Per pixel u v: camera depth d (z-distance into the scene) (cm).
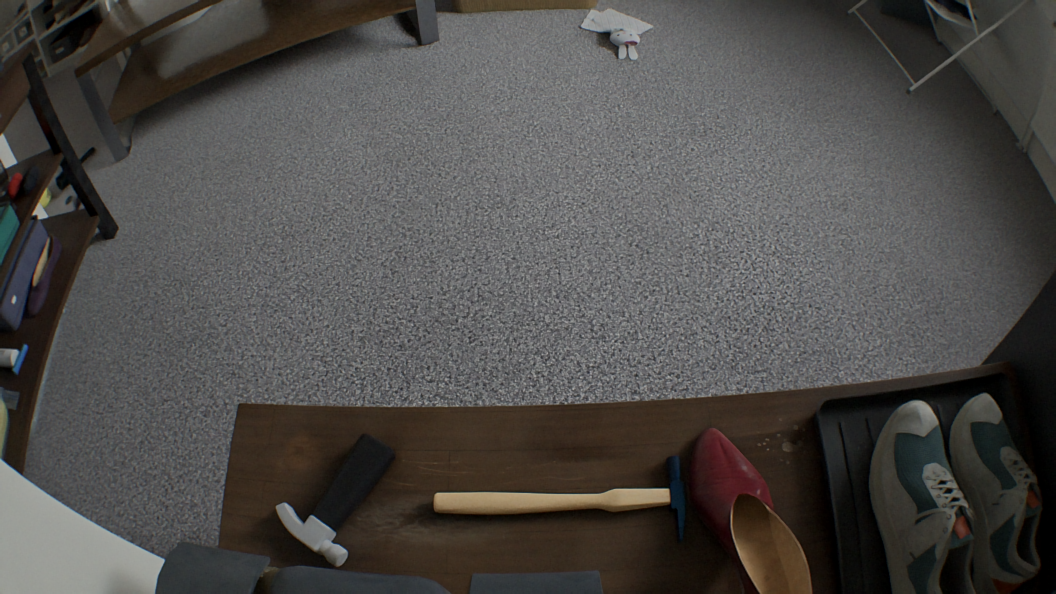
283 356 117.5
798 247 129.3
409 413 62.2
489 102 161.2
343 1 175.1
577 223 134.6
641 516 55.1
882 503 50.1
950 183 143.3
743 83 166.4
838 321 117.5
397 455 59.5
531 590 37.3
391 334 119.8
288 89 172.8
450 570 52.6
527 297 123.7
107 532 41.3
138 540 92.7
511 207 137.9
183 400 111.6
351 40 187.7
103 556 39.4
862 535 50.6
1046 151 142.5
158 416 109.3
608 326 119.2
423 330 120.1
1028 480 40.3
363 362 116.3
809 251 128.6
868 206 136.8
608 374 113.2
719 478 53.8
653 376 112.6
